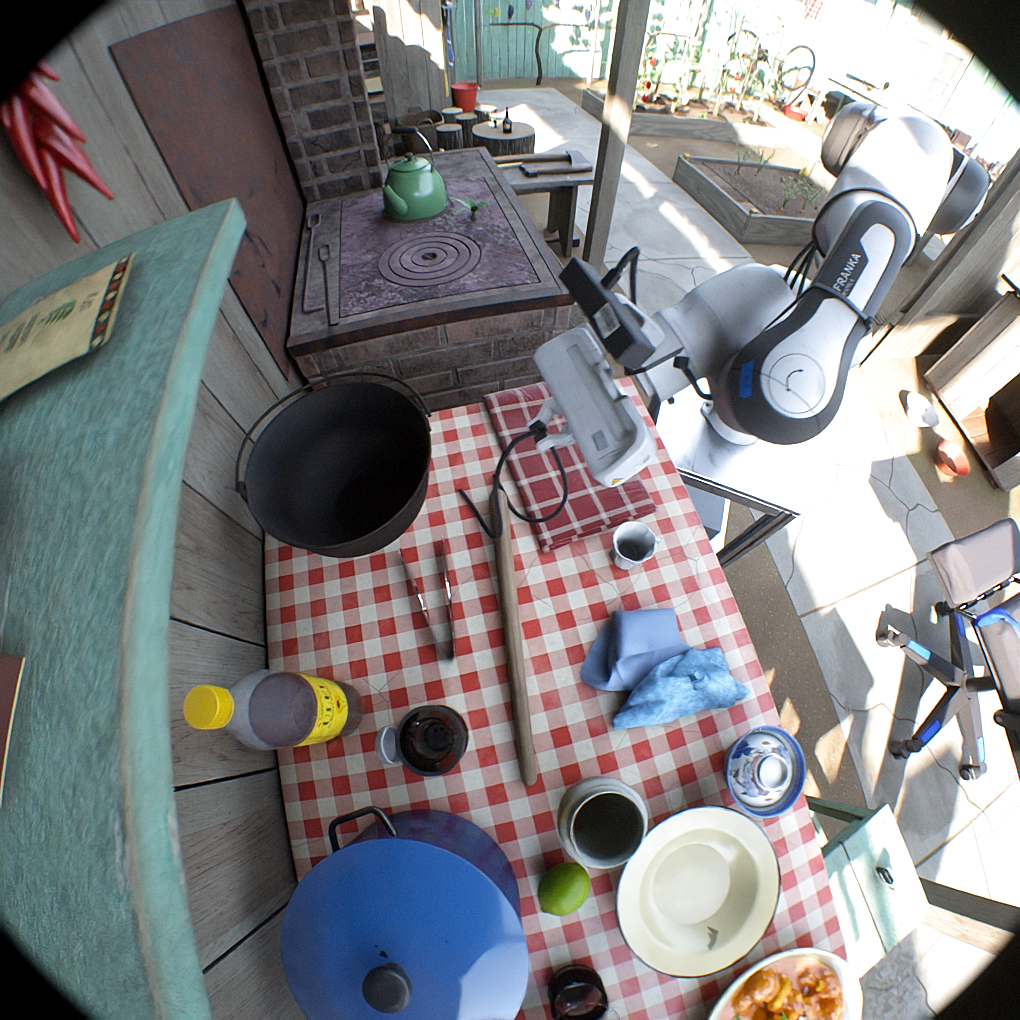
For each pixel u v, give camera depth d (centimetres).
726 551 114.4
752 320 36.0
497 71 408.1
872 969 77.8
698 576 60.2
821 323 28.1
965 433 164.3
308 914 28.8
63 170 24.7
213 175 56.2
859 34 312.6
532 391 73.1
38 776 8.4
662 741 50.4
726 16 357.7
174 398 15.4
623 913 38.3
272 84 81.7
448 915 29.0
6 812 7.7
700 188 248.5
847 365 28.5
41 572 11.3
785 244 237.7
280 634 55.9
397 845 32.7
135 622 11.1
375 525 62.8
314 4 67.2
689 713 50.9
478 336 98.9
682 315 38.3
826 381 28.2
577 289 34.8
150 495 13.1
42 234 23.5
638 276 209.8
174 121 42.7
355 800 46.9
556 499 64.7
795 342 28.7
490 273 95.8
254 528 61.3
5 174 18.5
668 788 47.7
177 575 40.2
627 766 49.1
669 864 43.1
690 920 39.7
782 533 144.5
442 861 32.1
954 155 27.6
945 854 91.1
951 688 106.5
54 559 11.5
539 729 51.2
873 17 278.0
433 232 105.1
